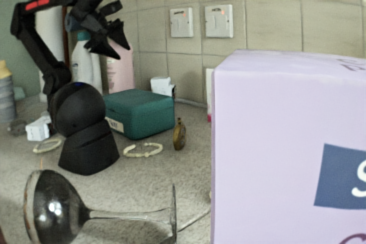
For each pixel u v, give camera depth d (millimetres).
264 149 81
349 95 69
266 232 89
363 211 78
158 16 886
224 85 78
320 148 76
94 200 412
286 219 86
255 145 81
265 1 605
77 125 467
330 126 74
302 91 73
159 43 917
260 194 85
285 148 79
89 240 325
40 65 803
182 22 799
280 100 75
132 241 327
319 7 512
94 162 486
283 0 570
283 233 88
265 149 81
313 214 83
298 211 84
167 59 909
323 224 83
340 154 75
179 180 463
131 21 998
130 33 1020
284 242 89
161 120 655
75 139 473
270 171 82
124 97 685
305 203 83
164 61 922
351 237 82
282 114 76
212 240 97
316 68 82
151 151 554
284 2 570
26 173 490
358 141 72
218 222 92
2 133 716
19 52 1330
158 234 339
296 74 72
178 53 865
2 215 355
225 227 92
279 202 85
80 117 464
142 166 513
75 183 459
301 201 83
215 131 83
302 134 76
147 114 625
